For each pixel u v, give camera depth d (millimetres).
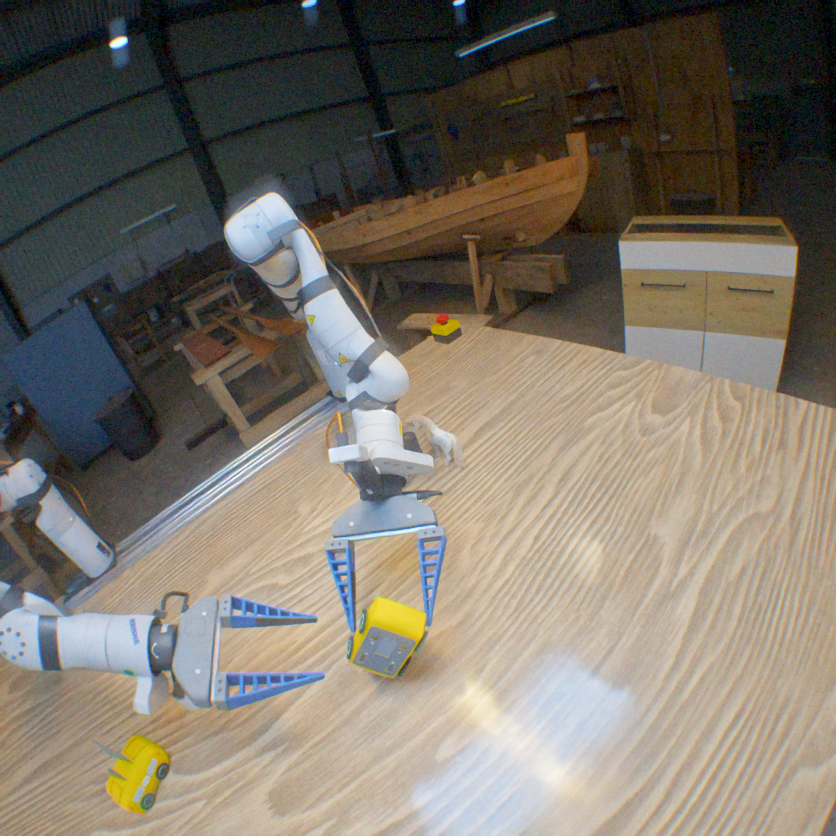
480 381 1042
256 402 2633
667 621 432
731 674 342
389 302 4272
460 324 1378
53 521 684
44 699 528
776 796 211
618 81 3235
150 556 842
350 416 1093
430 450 876
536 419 853
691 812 242
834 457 493
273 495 907
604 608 482
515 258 2861
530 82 4208
